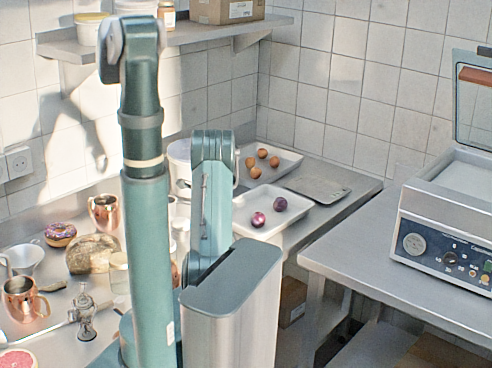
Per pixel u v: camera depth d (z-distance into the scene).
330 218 1.862
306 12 2.147
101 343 1.254
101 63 0.550
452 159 1.772
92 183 1.831
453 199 1.425
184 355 0.757
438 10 1.804
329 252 1.664
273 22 1.988
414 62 1.928
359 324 2.509
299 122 2.355
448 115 1.912
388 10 1.923
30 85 1.535
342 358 2.146
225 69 2.224
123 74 0.513
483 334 1.325
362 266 1.599
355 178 2.164
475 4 1.714
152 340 0.650
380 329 2.314
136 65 0.504
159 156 0.559
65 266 1.533
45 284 1.449
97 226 1.709
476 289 1.451
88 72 1.521
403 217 1.532
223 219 0.989
